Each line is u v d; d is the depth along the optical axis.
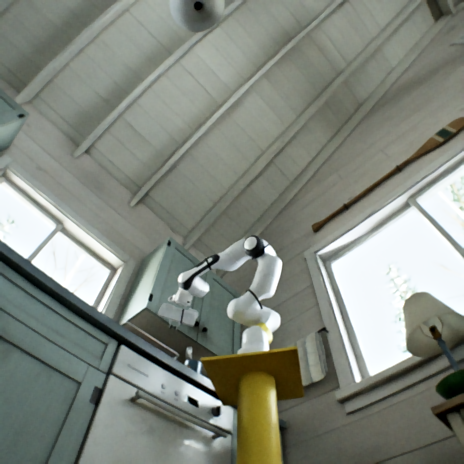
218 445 1.118
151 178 2.831
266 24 2.937
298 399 1.563
